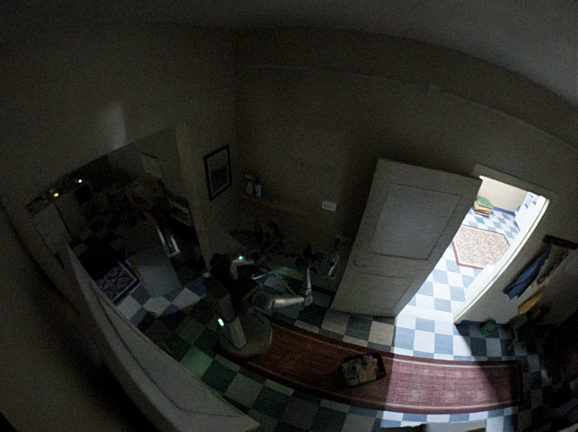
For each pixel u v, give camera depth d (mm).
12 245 313
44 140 548
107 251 2704
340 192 1922
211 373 1605
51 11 267
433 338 1968
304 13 985
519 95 974
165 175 2870
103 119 841
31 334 145
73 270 458
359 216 1957
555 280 1243
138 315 1979
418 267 1821
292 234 2379
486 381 1229
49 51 433
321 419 1267
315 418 1278
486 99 1118
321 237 2242
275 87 1709
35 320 201
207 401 706
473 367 1464
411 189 1480
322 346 2012
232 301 1426
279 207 2080
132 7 572
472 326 1986
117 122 929
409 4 572
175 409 297
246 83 1784
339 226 2092
